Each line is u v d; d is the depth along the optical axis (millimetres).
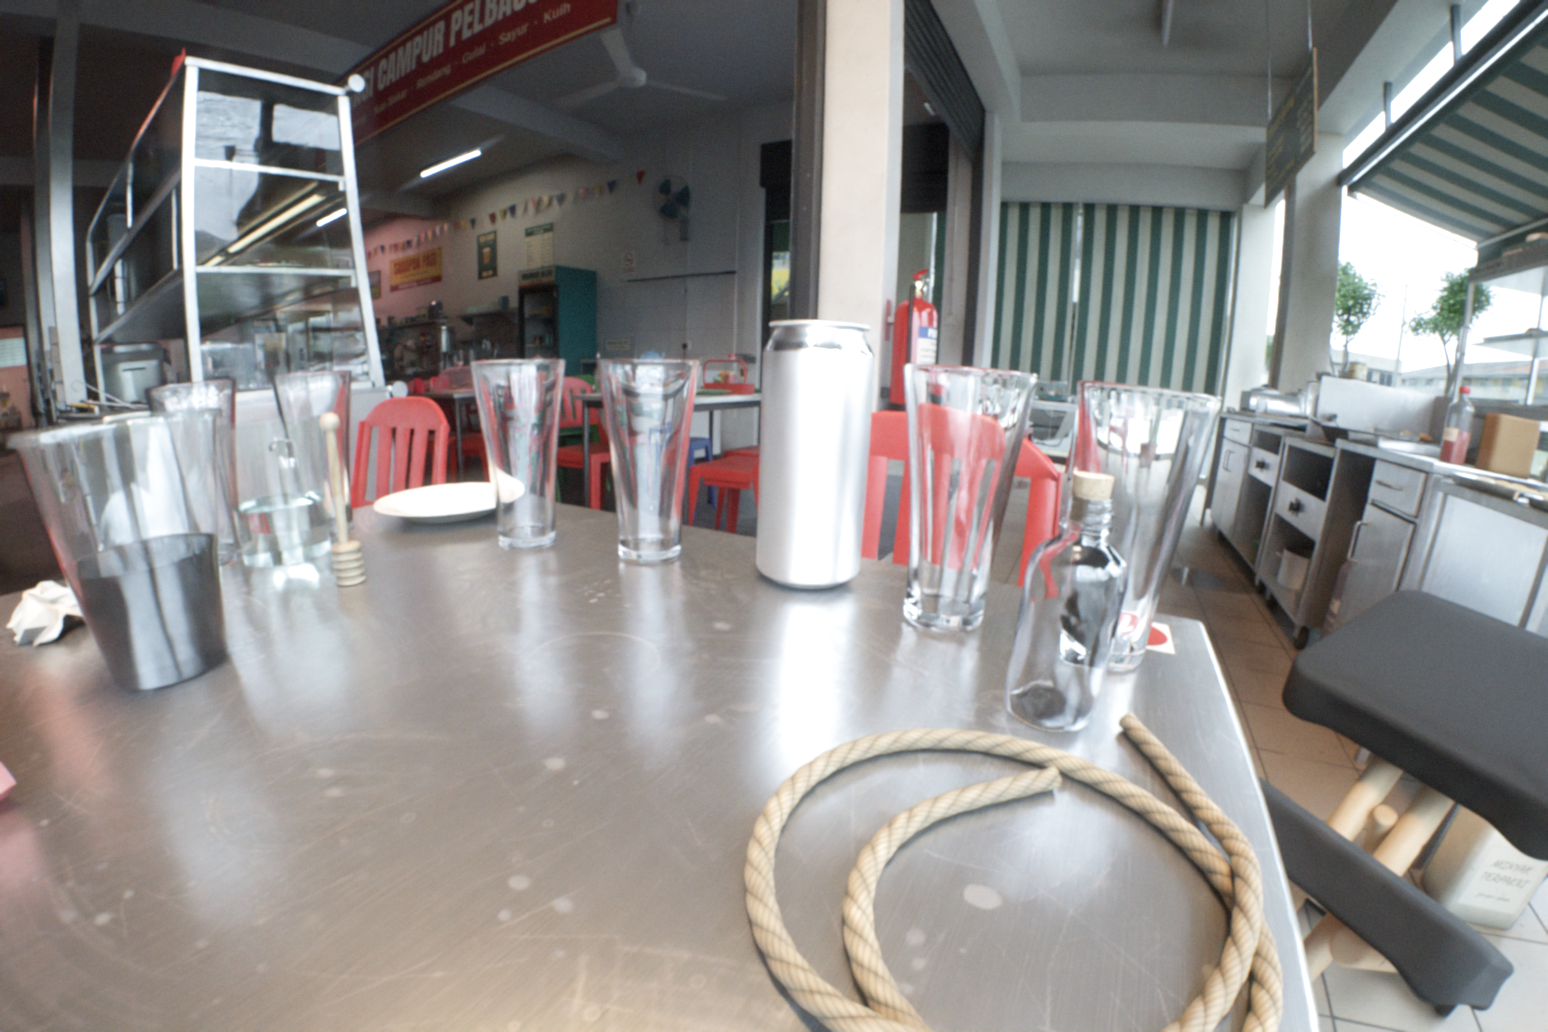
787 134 4884
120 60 2582
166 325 1856
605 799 188
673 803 188
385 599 340
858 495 363
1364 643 679
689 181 5456
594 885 153
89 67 2518
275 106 1186
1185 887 146
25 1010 80
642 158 5659
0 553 2627
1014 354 6575
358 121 3143
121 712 199
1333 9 2101
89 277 1920
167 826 147
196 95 1021
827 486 350
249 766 182
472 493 589
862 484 364
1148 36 2959
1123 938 132
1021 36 3302
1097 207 5648
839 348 328
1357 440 1599
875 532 888
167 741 187
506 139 5538
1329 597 1836
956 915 145
